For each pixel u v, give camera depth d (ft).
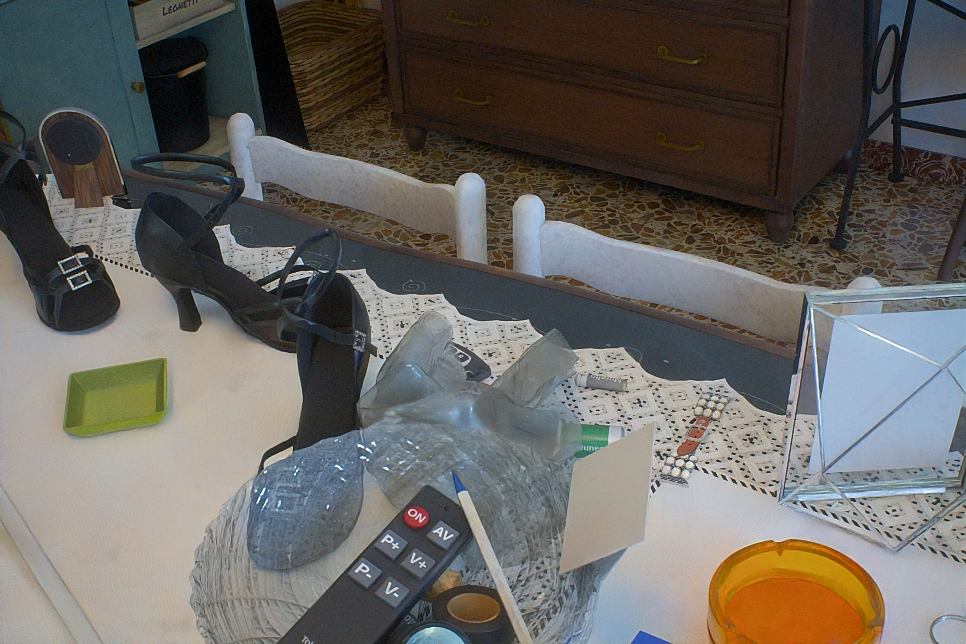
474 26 9.918
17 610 2.761
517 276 3.902
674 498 2.953
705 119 9.042
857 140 8.876
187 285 3.586
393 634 2.341
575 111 9.726
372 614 2.342
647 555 2.792
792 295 3.801
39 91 9.013
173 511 3.027
